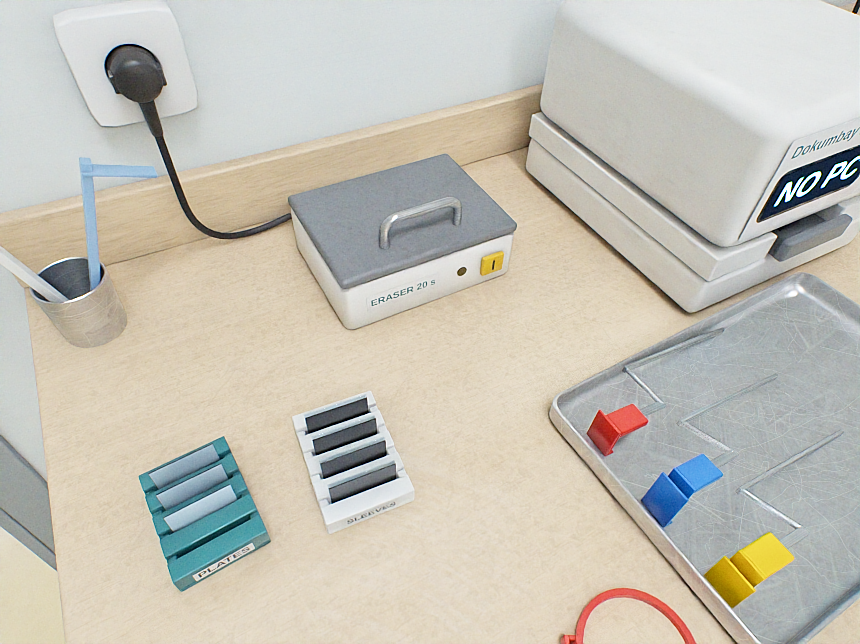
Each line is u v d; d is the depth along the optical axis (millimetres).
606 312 530
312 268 541
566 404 453
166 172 534
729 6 523
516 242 593
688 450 432
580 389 452
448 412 453
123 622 349
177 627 347
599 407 455
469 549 382
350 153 596
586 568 376
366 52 550
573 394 451
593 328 516
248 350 488
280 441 431
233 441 431
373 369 479
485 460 426
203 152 538
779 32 486
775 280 565
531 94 661
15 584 1214
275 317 514
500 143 688
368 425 410
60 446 425
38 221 494
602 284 555
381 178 556
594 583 370
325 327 508
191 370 473
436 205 482
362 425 407
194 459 388
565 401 452
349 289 471
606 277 561
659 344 477
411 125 610
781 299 542
